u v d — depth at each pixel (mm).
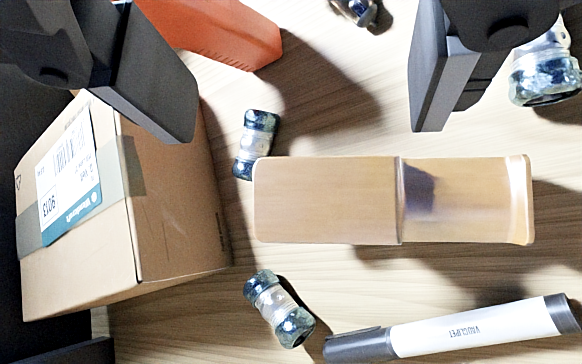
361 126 244
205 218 302
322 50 266
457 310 201
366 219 163
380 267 231
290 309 250
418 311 214
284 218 168
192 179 306
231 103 324
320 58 267
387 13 236
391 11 234
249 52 272
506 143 191
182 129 104
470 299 198
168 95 97
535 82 161
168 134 101
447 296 205
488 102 197
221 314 319
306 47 276
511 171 165
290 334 238
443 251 208
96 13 73
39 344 450
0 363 419
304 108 274
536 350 178
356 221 164
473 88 78
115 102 83
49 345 458
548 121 180
